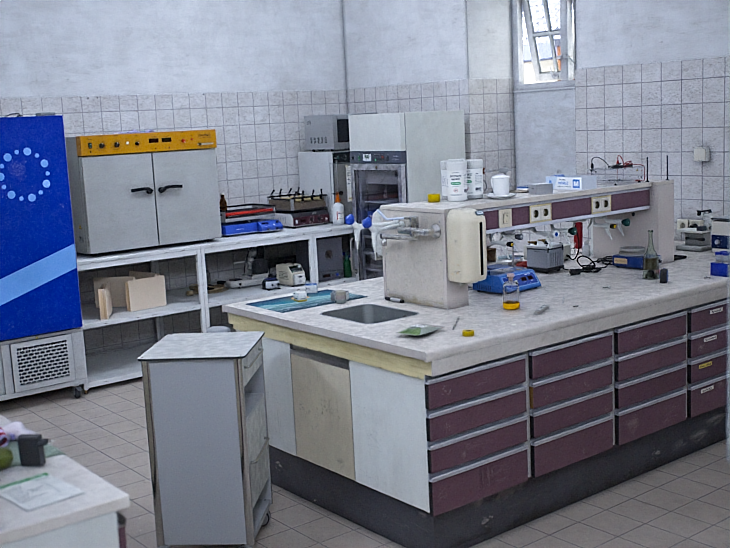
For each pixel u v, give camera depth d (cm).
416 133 729.9
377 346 387.3
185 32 780.4
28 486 245.1
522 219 476.3
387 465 399.6
